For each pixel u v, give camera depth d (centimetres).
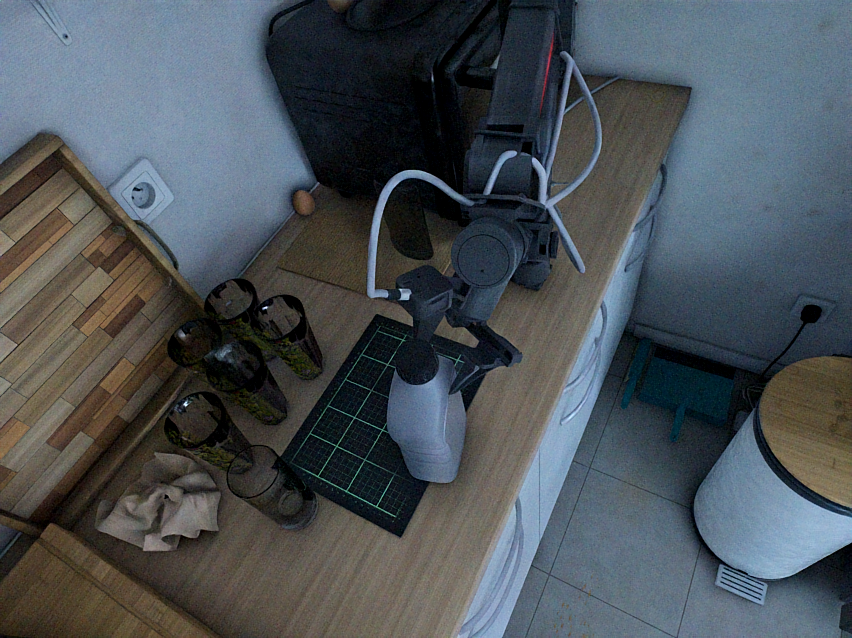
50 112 68.0
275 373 89.9
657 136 107.0
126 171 78.7
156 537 74.1
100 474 83.0
